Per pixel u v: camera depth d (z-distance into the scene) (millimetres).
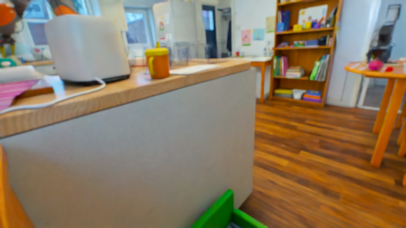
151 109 524
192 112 655
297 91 2873
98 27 505
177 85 578
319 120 2267
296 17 2713
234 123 893
